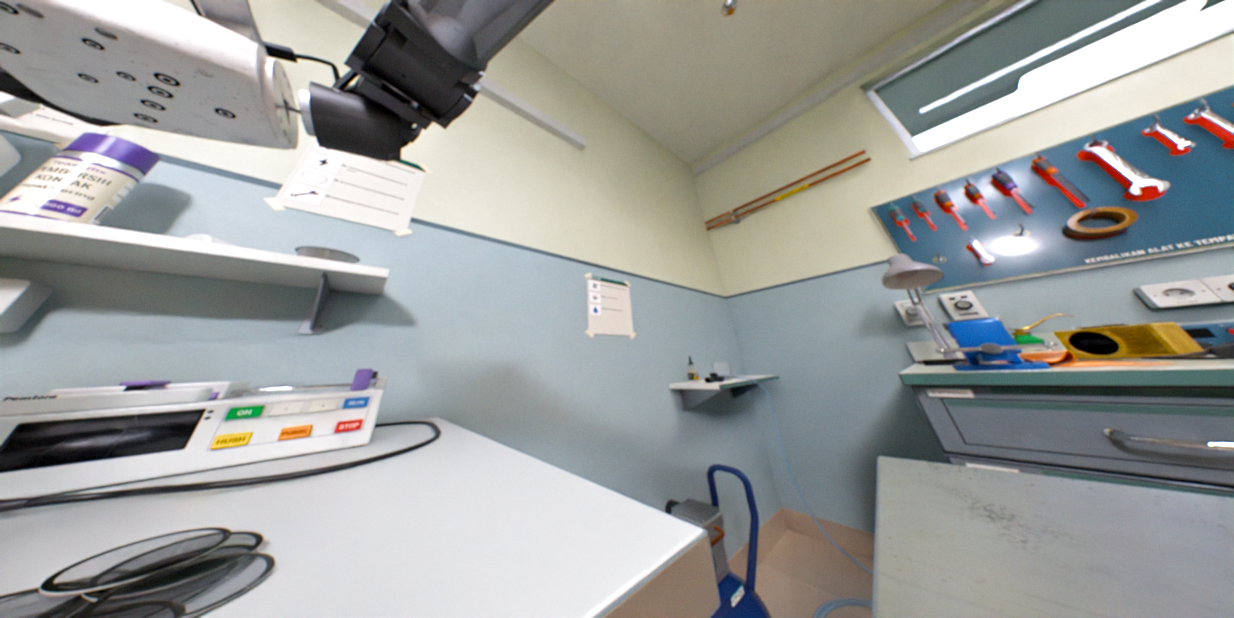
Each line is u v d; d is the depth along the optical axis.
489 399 0.661
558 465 0.706
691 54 1.457
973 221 1.045
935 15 1.304
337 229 0.596
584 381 0.849
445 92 0.226
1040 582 0.075
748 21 1.328
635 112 1.771
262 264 0.421
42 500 0.201
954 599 0.071
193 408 0.288
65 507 0.208
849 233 1.340
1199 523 0.095
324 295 0.511
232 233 0.495
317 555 0.133
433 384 0.602
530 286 0.853
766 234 1.646
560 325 0.870
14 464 0.228
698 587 0.121
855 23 1.360
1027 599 0.070
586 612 0.094
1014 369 0.496
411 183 0.735
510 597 0.102
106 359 0.377
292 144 0.220
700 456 1.054
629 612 0.099
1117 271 0.822
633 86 1.607
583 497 0.179
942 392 0.547
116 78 0.160
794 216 1.552
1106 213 0.833
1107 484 0.124
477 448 0.312
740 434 1.280
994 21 1.187
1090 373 0.426
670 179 1.887
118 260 0.384
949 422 0.532
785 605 0.851
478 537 0.141
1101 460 0.419
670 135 1.964
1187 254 0.755
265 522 0.168
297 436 0.320
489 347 0.706
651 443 0.926
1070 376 0.437
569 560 0.120
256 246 0.508
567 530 0.143
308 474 0.243
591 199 1.223
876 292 1.213
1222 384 0.359
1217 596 0.068
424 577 0.115
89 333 0.376
